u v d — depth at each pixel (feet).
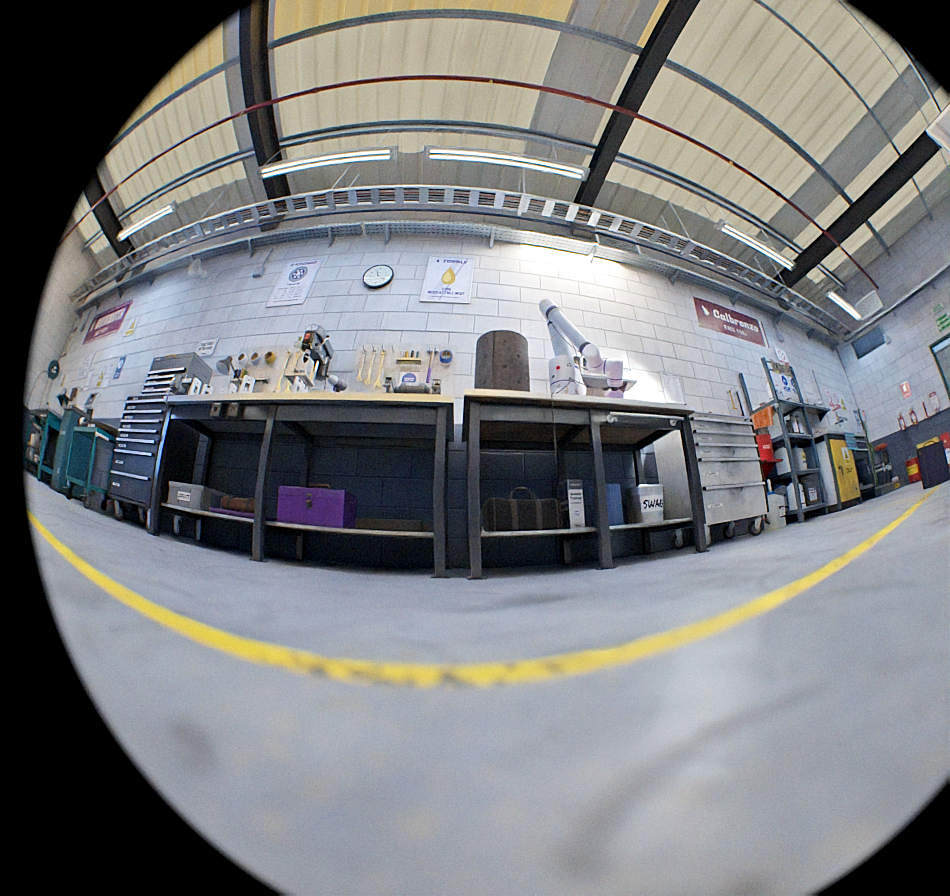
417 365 7.588
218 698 0.346
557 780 0.404
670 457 7.722
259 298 6.853
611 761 0.456
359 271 8.063
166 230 5.607
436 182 10.064
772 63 3.722
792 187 9.032
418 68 5.071
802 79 3.765
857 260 11.890
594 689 0.857
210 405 4.010
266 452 4.203
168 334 5.357
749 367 11.304
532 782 0.399
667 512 7.708
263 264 7.087
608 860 0.171
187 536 4.415
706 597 1.945
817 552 2.454
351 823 0.184
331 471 6.302
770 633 0.988
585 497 7.753
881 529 2.297
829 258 12.531
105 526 1.385
